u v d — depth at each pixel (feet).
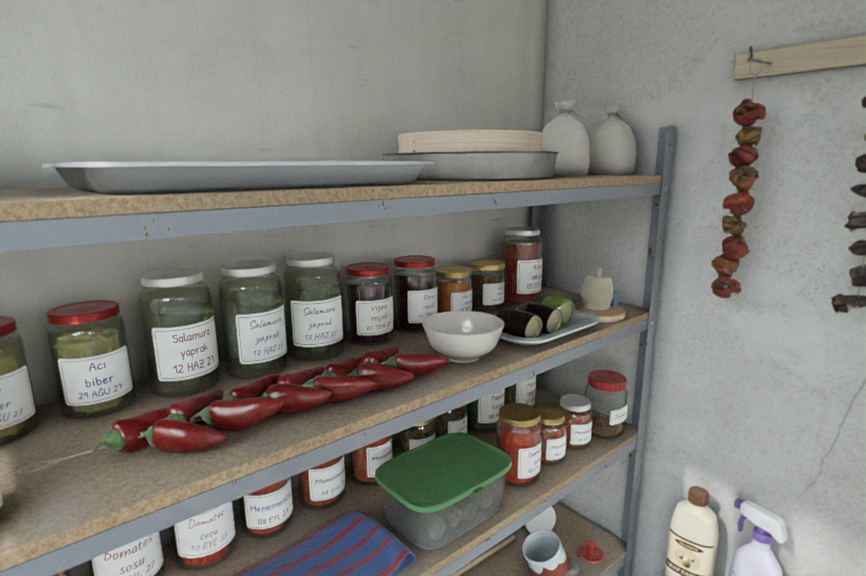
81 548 1.600
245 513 2.952
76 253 2.438
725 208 3.189
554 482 3.417
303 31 2.956
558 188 2.840
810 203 3.096
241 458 1.939
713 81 3.391
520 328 3.104
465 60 3.770
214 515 2.666
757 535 3.417
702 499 3.637
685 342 3.806
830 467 3.232
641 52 3.717
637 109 3.805
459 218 4.007
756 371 3.470
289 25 2.898
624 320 3.603
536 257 3.995
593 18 3.953
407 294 3.327
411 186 2.182
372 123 3.356
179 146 2.643
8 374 2.025
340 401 2.352
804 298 3.195
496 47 3.945
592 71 4.028
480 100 3.934
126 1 2.393
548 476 3.483
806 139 3.062
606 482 4.536
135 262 2.606
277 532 2.973
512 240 4.187
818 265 3.114
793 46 2.992
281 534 2.956
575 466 3.595
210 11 2.627
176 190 1.671
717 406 3.702
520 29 4.078
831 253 3.057
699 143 3.517
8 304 2.307
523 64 4.169
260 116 2.882
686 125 3.562
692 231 3.643
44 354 2.426
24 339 2.366
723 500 3.776
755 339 3.443
